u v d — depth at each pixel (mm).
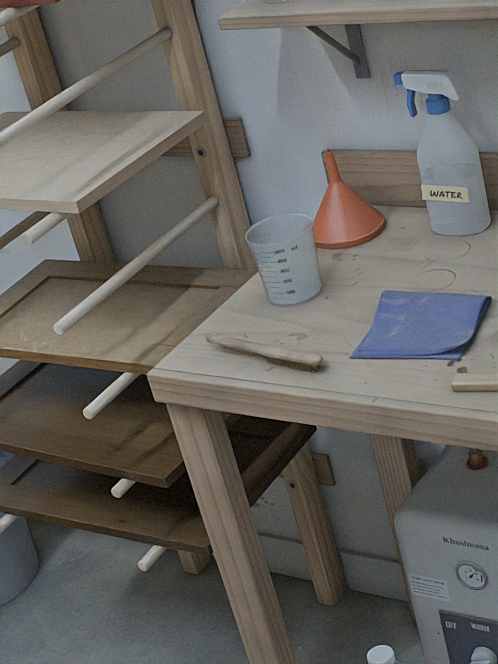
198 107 2216
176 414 1922
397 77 1953
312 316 1912
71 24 2359
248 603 2068
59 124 2287
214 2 2167
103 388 2423
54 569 3046
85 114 2299
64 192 1998
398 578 2643
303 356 1772
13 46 2342
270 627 2077
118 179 2020
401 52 2029
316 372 1777
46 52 2395
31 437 2320
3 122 2378
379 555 2656
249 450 2418
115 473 2181
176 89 2219
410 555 2194
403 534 2178
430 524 2141
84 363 2202
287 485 2590
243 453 2414
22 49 2361
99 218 2552
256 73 2198
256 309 1970
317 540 2634
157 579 2927
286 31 2122
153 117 2197
